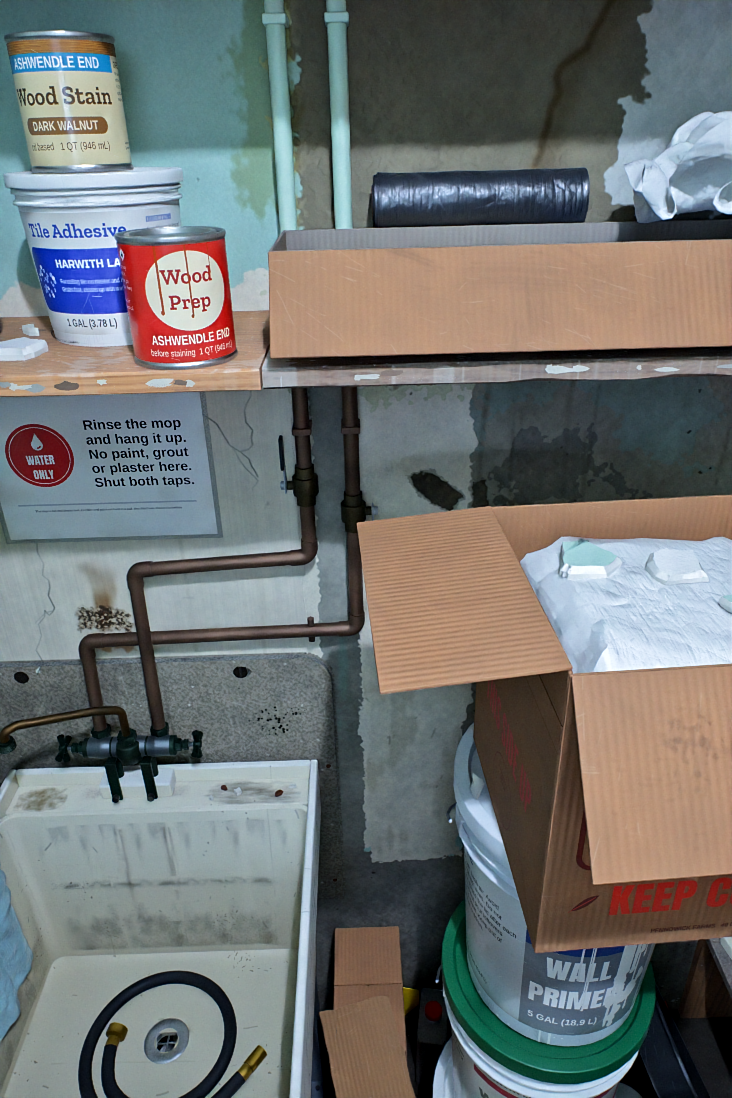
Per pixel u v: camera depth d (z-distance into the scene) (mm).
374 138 942
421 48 899
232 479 1149
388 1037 1339
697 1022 1792
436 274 760
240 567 1179
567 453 1144
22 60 762
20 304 1026
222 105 922
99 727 1297
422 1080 1676
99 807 1323
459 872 1575
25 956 1329
